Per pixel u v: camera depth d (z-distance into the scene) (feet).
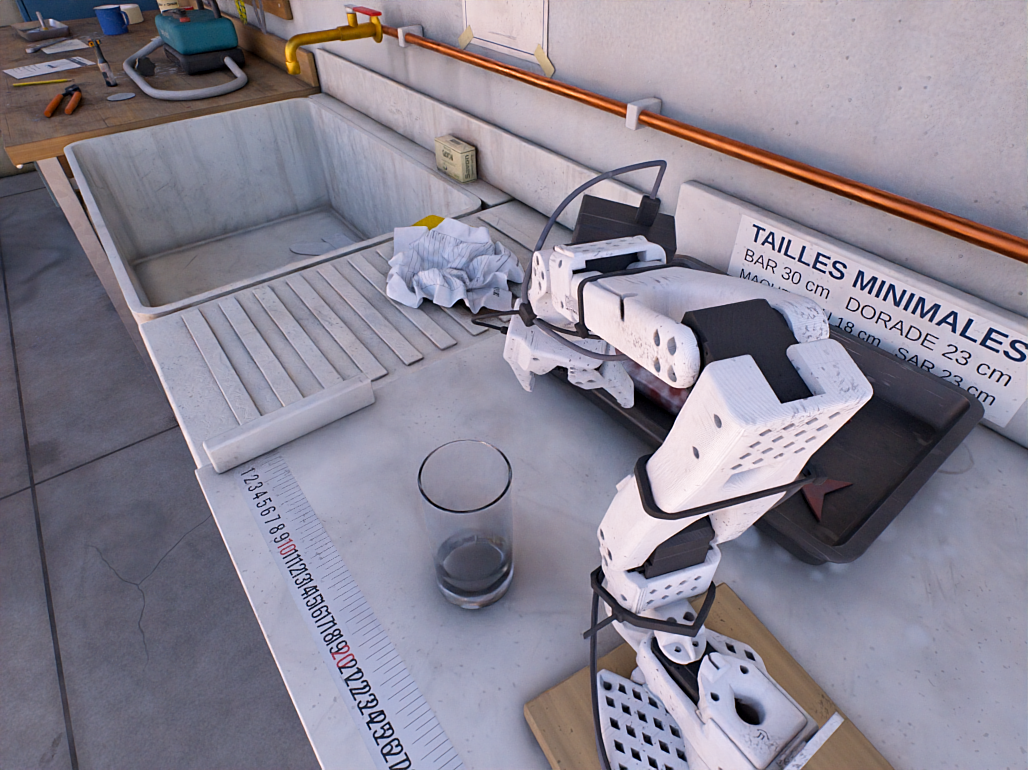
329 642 1.238
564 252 0.947
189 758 3.638
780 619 1.268
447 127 3.480
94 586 4.532
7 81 5.262
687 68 2.095
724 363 0.588
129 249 4.517
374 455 1.637
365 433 1.701
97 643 4.192
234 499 1.525
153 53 6.003
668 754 0.988
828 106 1.761
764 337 0.634
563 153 2.819
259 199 4.922
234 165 4.664
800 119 1.844
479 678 1.182
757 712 0.905
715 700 0.902
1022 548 1.393
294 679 1.182
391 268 2.687
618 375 1.368
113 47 6.258
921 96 1.558
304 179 5.063
